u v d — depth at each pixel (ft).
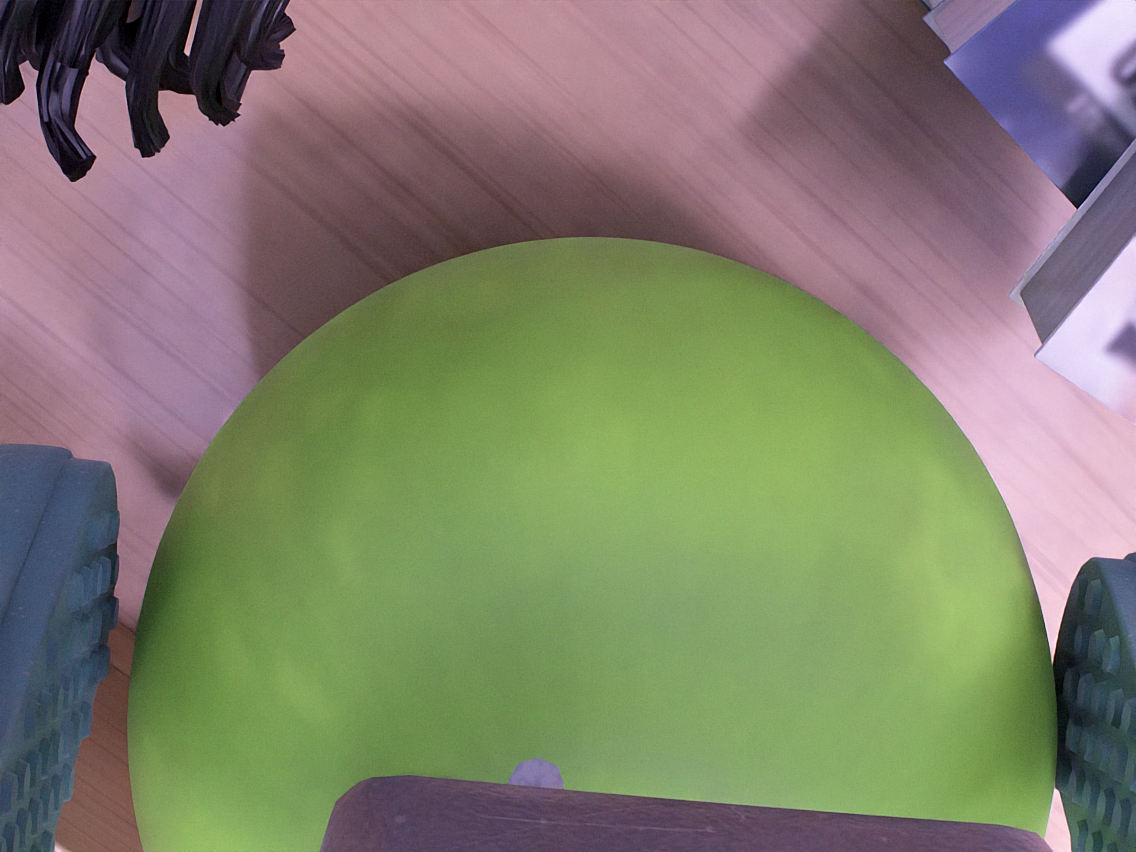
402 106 0.755
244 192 0.767
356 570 0.576
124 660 0.825
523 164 0.765
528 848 0.321
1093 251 0.629
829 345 0.632
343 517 0.582
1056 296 0.635
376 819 0.324
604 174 0.767
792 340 0.623
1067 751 0.648
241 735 0.588
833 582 0.575
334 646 0.574
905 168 0.768
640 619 0.564
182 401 0.802
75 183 0.764
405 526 0.575
